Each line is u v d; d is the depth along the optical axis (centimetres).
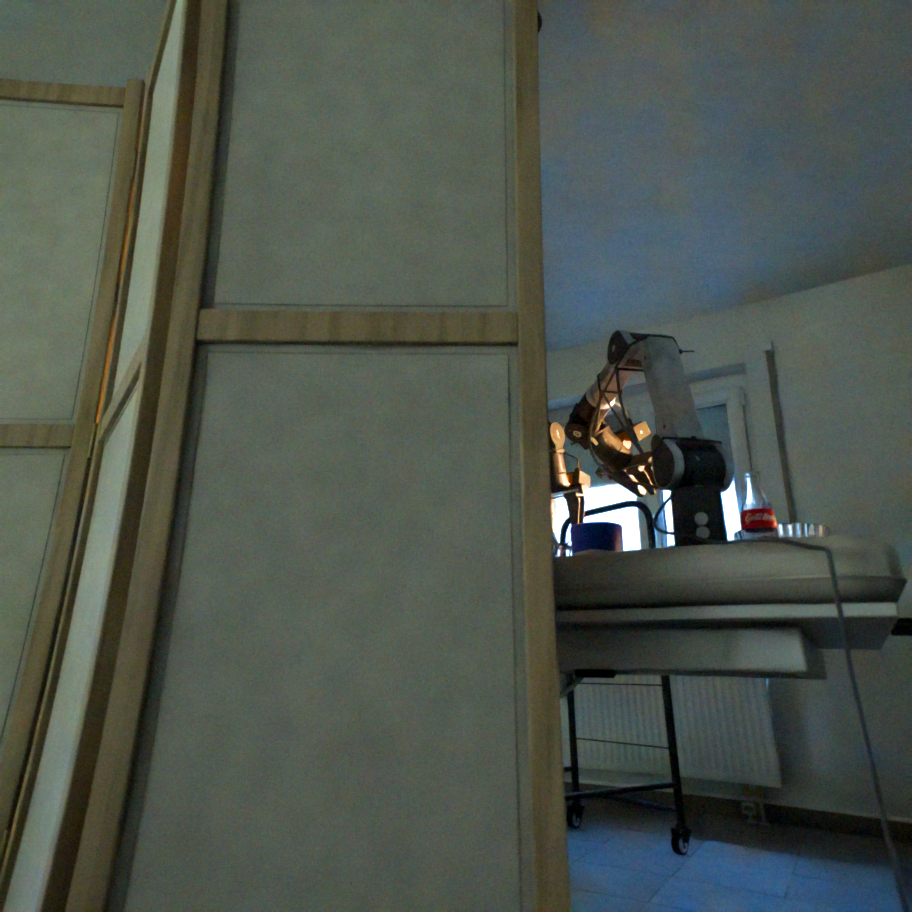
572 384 409.2
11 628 109.3
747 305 371.7
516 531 73.9
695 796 322.0
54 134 136.9
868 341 339.4
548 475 74.7
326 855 65.0
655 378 106.5
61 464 117.2
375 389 79.0
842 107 251.2
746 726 308.7
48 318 125.3
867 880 226.0
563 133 257.8
